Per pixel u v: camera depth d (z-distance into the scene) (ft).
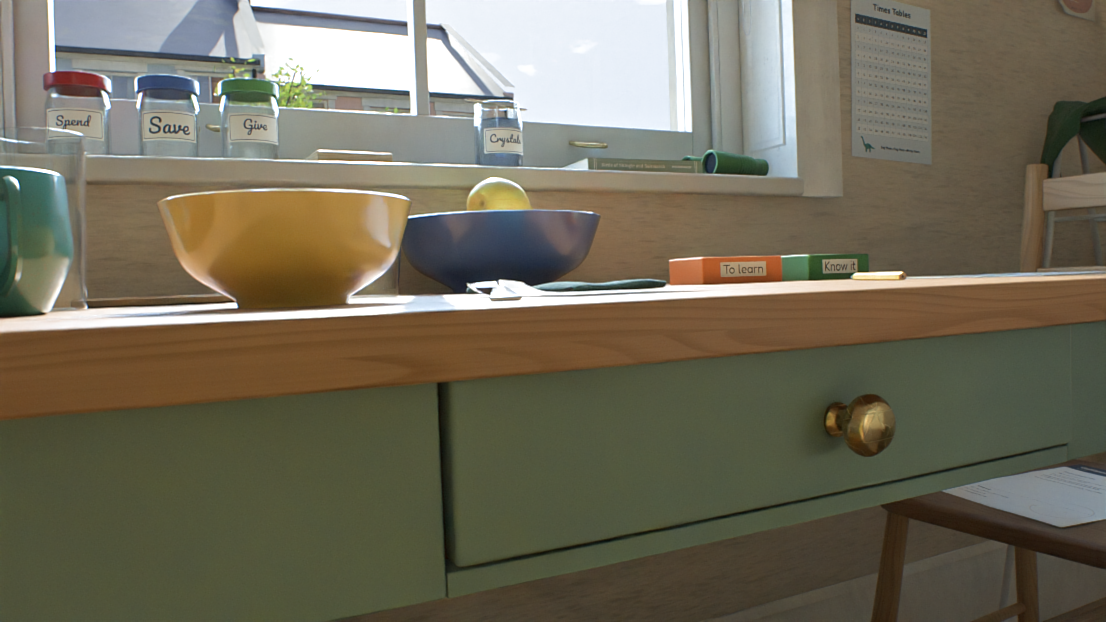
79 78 2.959
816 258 2.972
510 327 1.033
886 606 3.757
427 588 1.159
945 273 4.997
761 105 4.629
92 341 0.825
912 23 4.829
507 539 1.192
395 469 1.135
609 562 1.292
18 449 0.933
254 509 1.052
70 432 0.957
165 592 1.006
